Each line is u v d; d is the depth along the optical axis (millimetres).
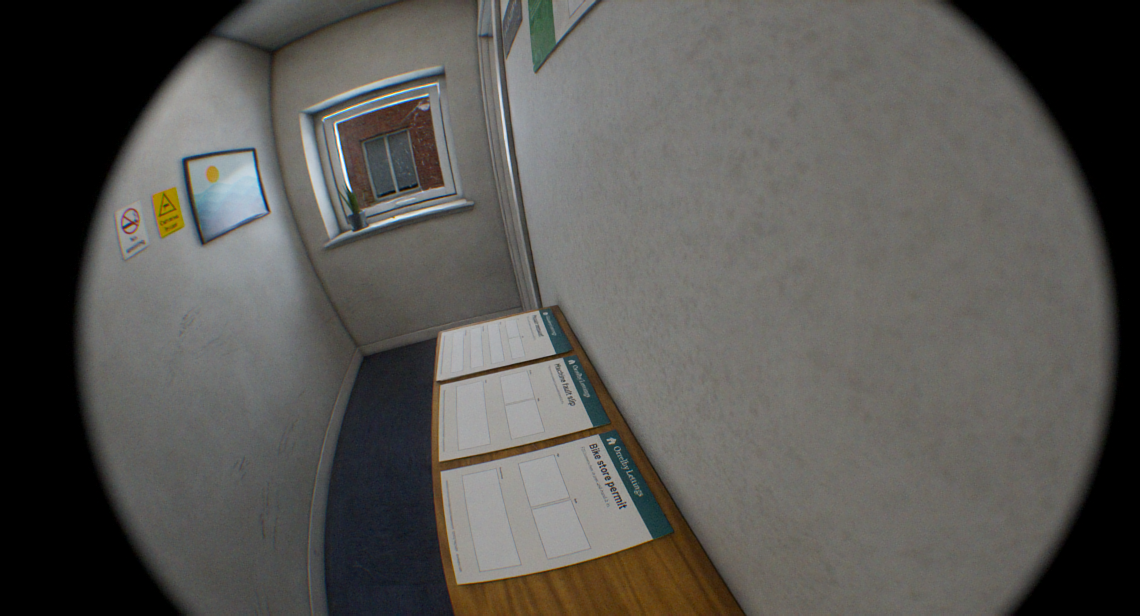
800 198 77
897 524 56
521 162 574
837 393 85
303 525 739
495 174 1431
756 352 123
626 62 121
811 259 82
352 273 1590
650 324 222
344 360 1670
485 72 1025
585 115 202
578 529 253
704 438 188
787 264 93
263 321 929
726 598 179
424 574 779
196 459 352
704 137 104
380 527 925
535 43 231
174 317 373
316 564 653
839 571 78
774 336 110
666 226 160
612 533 248
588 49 148
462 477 303
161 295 301
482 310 2103
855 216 62
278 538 555
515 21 270
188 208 366
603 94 162
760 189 91
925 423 52
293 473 851
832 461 89
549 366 457
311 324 1360
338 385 1516
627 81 131
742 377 136
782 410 114
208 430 459
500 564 220
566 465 317
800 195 77
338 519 913
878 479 68
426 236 1650
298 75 624
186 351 428
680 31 76
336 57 676
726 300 133
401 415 1480
